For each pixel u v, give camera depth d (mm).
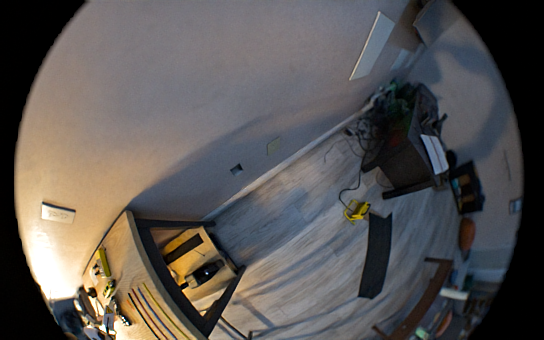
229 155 465
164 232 590
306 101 459
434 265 667
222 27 114
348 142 1126
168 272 278
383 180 1024
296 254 885
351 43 251
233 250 898
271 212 974
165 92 155
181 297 246
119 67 63
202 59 149
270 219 960
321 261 862
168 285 241
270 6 104
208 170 452
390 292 696
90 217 147
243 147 481
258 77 255
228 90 243
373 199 978
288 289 806
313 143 1000
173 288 248
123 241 215
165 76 132
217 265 632
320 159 1081
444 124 862
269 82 287
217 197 712
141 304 161
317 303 754
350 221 938
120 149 155
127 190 231
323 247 892
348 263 842
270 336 656
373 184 1015
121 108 110
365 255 849
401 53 395
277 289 808
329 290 784
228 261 870
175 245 679
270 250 898
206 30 106
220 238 921
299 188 1018
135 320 132
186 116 229
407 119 673
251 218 963
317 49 243
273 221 956
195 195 528
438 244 747
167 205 430
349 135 1139
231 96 262
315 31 184
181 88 171
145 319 144
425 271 679
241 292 800
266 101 345
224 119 311
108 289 134
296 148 877
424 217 885
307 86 379
